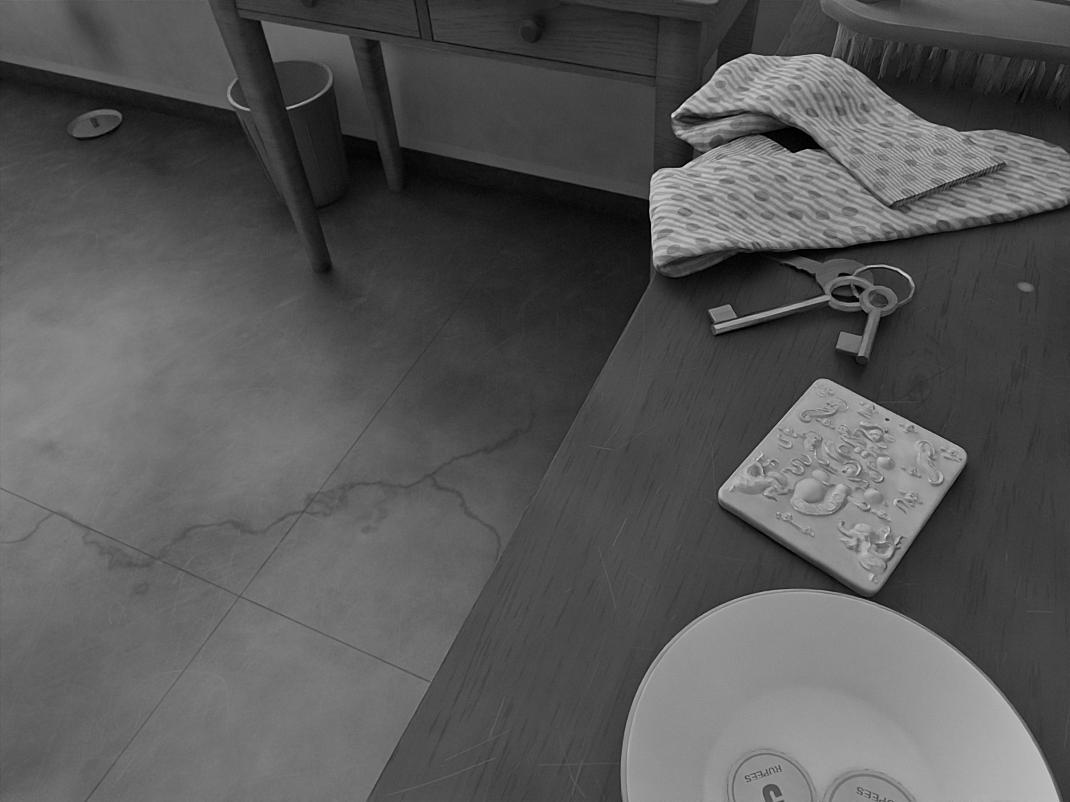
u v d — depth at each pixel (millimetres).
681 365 331
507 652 254
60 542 1424
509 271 1843
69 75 2466
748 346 336
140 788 1143
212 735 1187
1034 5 442
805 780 216
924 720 222
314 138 1899
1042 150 408
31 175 2224
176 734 1191
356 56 1807
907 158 403
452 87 1894
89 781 1153
